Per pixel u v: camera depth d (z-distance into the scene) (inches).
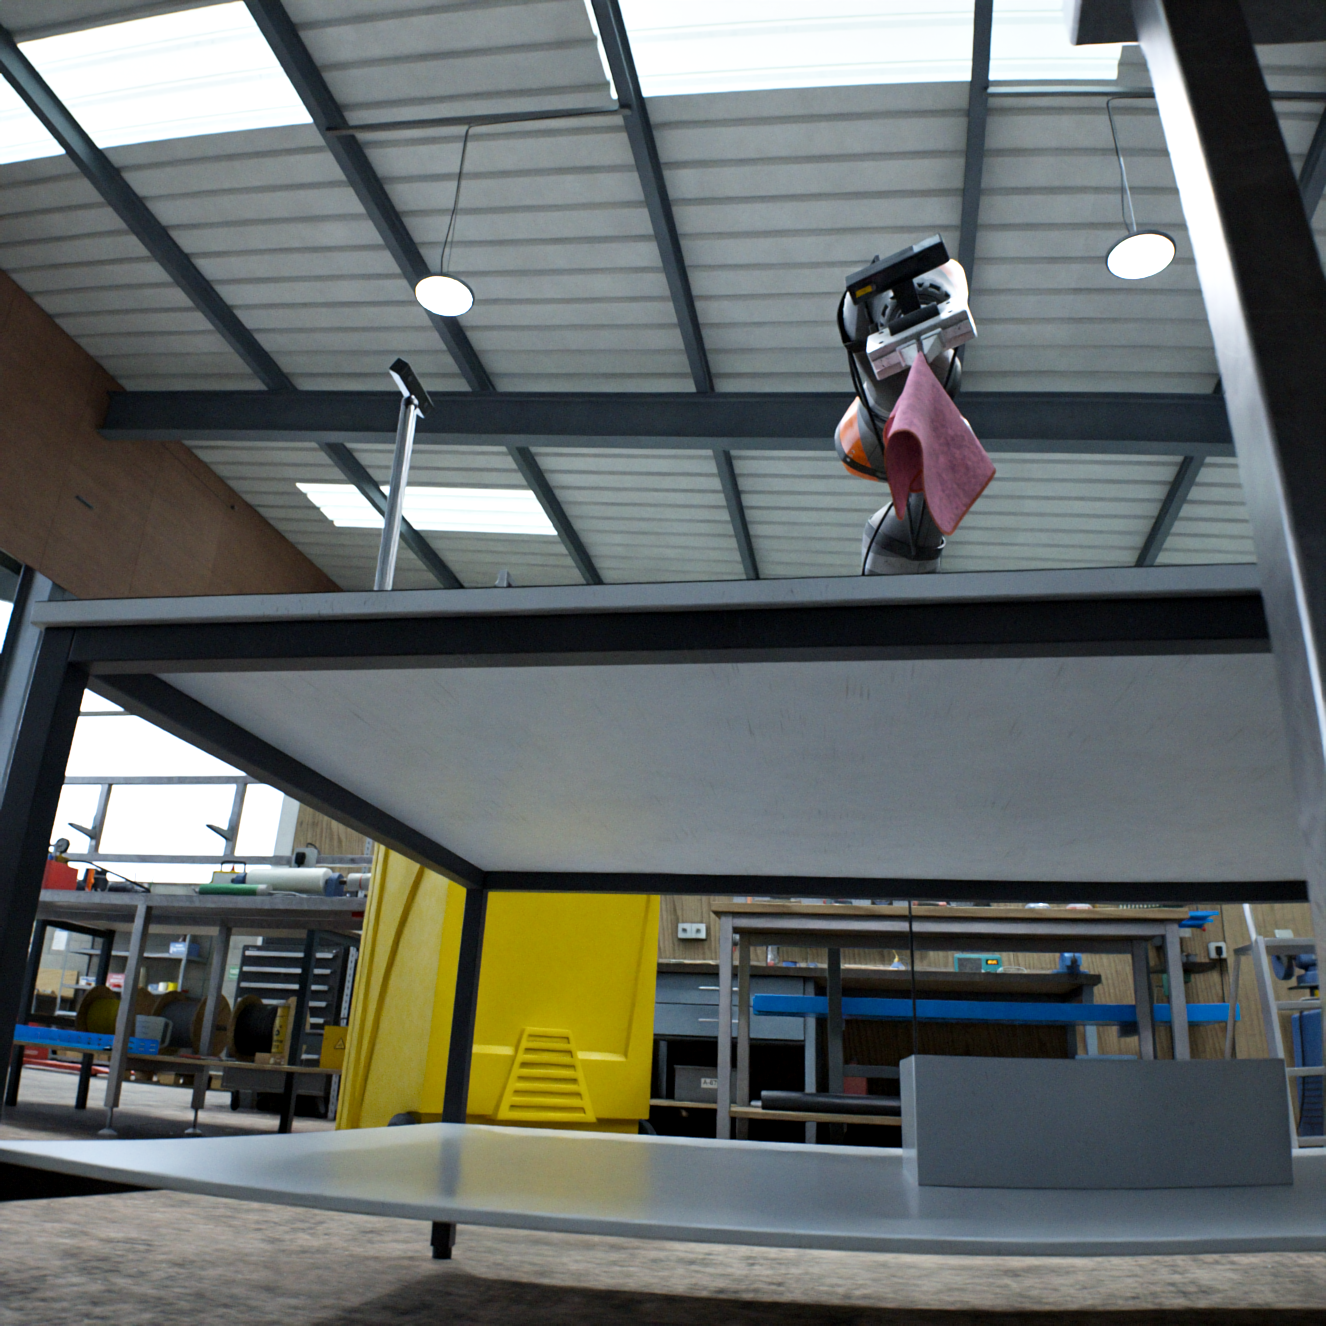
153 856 186.91
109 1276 56.28
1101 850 66.44
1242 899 73.94
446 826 68.82
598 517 480.85
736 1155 58.65
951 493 45.76
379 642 36.65
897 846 68.14
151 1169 33.29
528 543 514.99
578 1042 127.34
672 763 52.62
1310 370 16.25
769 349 352.67
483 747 51.46
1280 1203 34.68
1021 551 453.41
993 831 62.93
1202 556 435.37
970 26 232.44
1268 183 17.66
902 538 73.38
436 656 36.31
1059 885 76.40
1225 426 325.12
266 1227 81.32
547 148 284.79
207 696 45.98
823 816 61.53
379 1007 129.29
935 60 242.49
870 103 256.76
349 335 377.15
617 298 339.78
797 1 233.67
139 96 283.84
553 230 313.54
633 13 242.65
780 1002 162.44
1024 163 266.29
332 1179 35.63
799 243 304.28
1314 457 15.73
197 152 302.16
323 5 250.05
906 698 42.21
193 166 307.80
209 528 486.82
